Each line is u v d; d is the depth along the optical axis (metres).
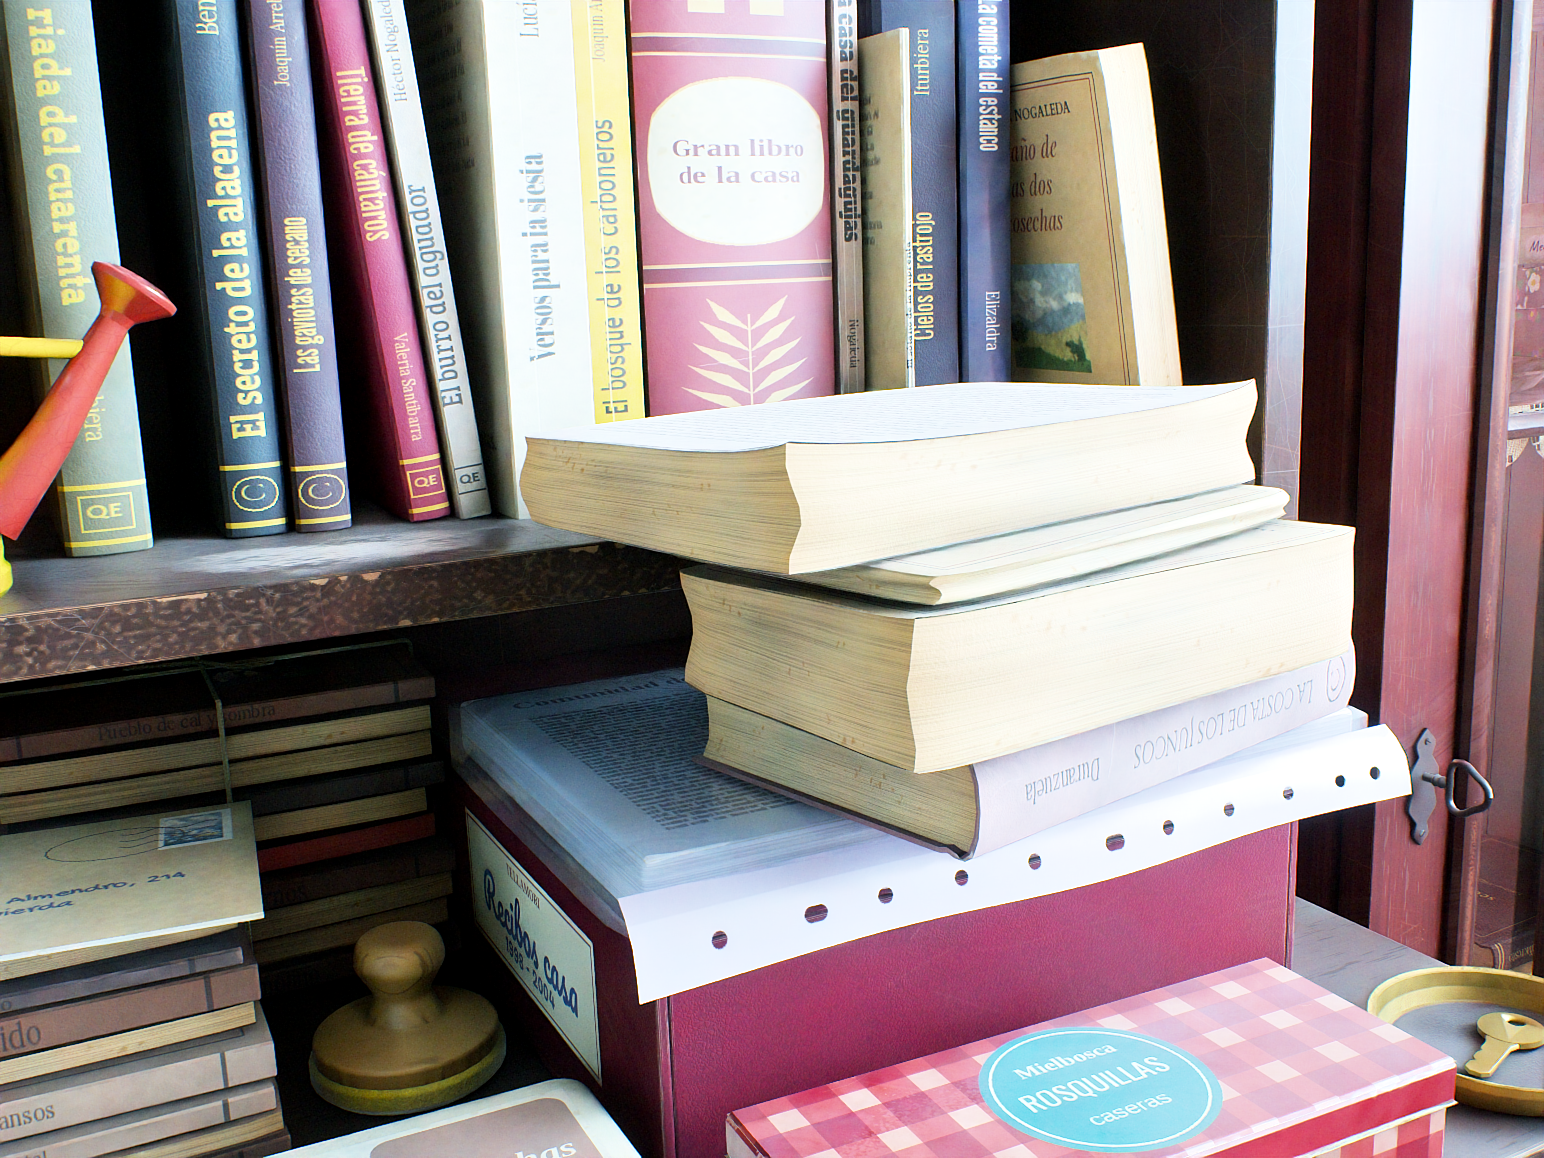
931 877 0.471
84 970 0.481
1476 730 0.784
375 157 0.531
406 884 0.646
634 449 0.429
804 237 0.606
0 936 0.465
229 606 0.457
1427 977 0.585
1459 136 0.718
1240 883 0.549
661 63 0.568
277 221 0.524
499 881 0.590
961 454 0.421
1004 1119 0.409
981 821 0.418
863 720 0.409
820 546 0.392
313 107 0.525
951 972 0.495
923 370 0.646
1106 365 0.649
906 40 0.588
